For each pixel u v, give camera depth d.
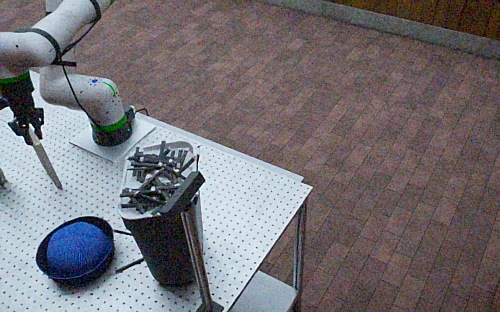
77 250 1.343
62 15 1.417
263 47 3.963
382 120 3.213
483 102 3.317
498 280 2.298
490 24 3.577
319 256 2.435
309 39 4.032
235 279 1.365
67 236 1.369
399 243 2.476
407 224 2.564
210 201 1.587
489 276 2.316
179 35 4.162
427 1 3.719
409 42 3.938
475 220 2.568
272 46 3.970
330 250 2.459
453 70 3.617
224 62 3.815
